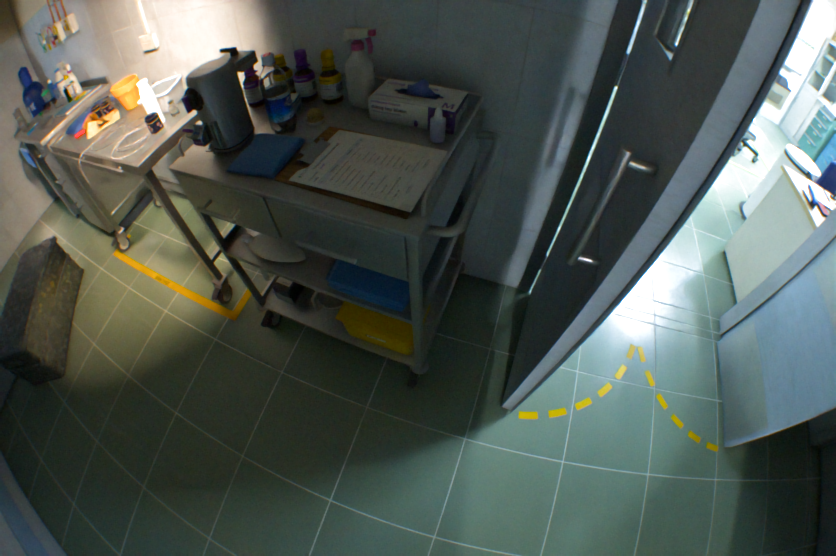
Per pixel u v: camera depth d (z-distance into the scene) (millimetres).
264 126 829
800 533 812
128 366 1201
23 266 1047
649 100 501
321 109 882
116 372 1168
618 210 567
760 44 205
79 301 1345
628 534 981
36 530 475
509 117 979
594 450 1201
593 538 983
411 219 648
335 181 693
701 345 1495
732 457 1135
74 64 1118
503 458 1181
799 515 876
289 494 1026
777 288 1154
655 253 457
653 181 425
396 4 777
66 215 1740
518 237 1376
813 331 852
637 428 1252
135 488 881
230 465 1050
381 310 942
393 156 747
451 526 1017
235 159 724
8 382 872
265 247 1018
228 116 682
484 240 1450
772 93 2120
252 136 793
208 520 895
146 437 1031
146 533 778
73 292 1330
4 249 1348
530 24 739
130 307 1386
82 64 1115
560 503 1075
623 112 676
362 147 768
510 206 1260
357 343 1266
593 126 903
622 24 653
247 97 860
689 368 1419
